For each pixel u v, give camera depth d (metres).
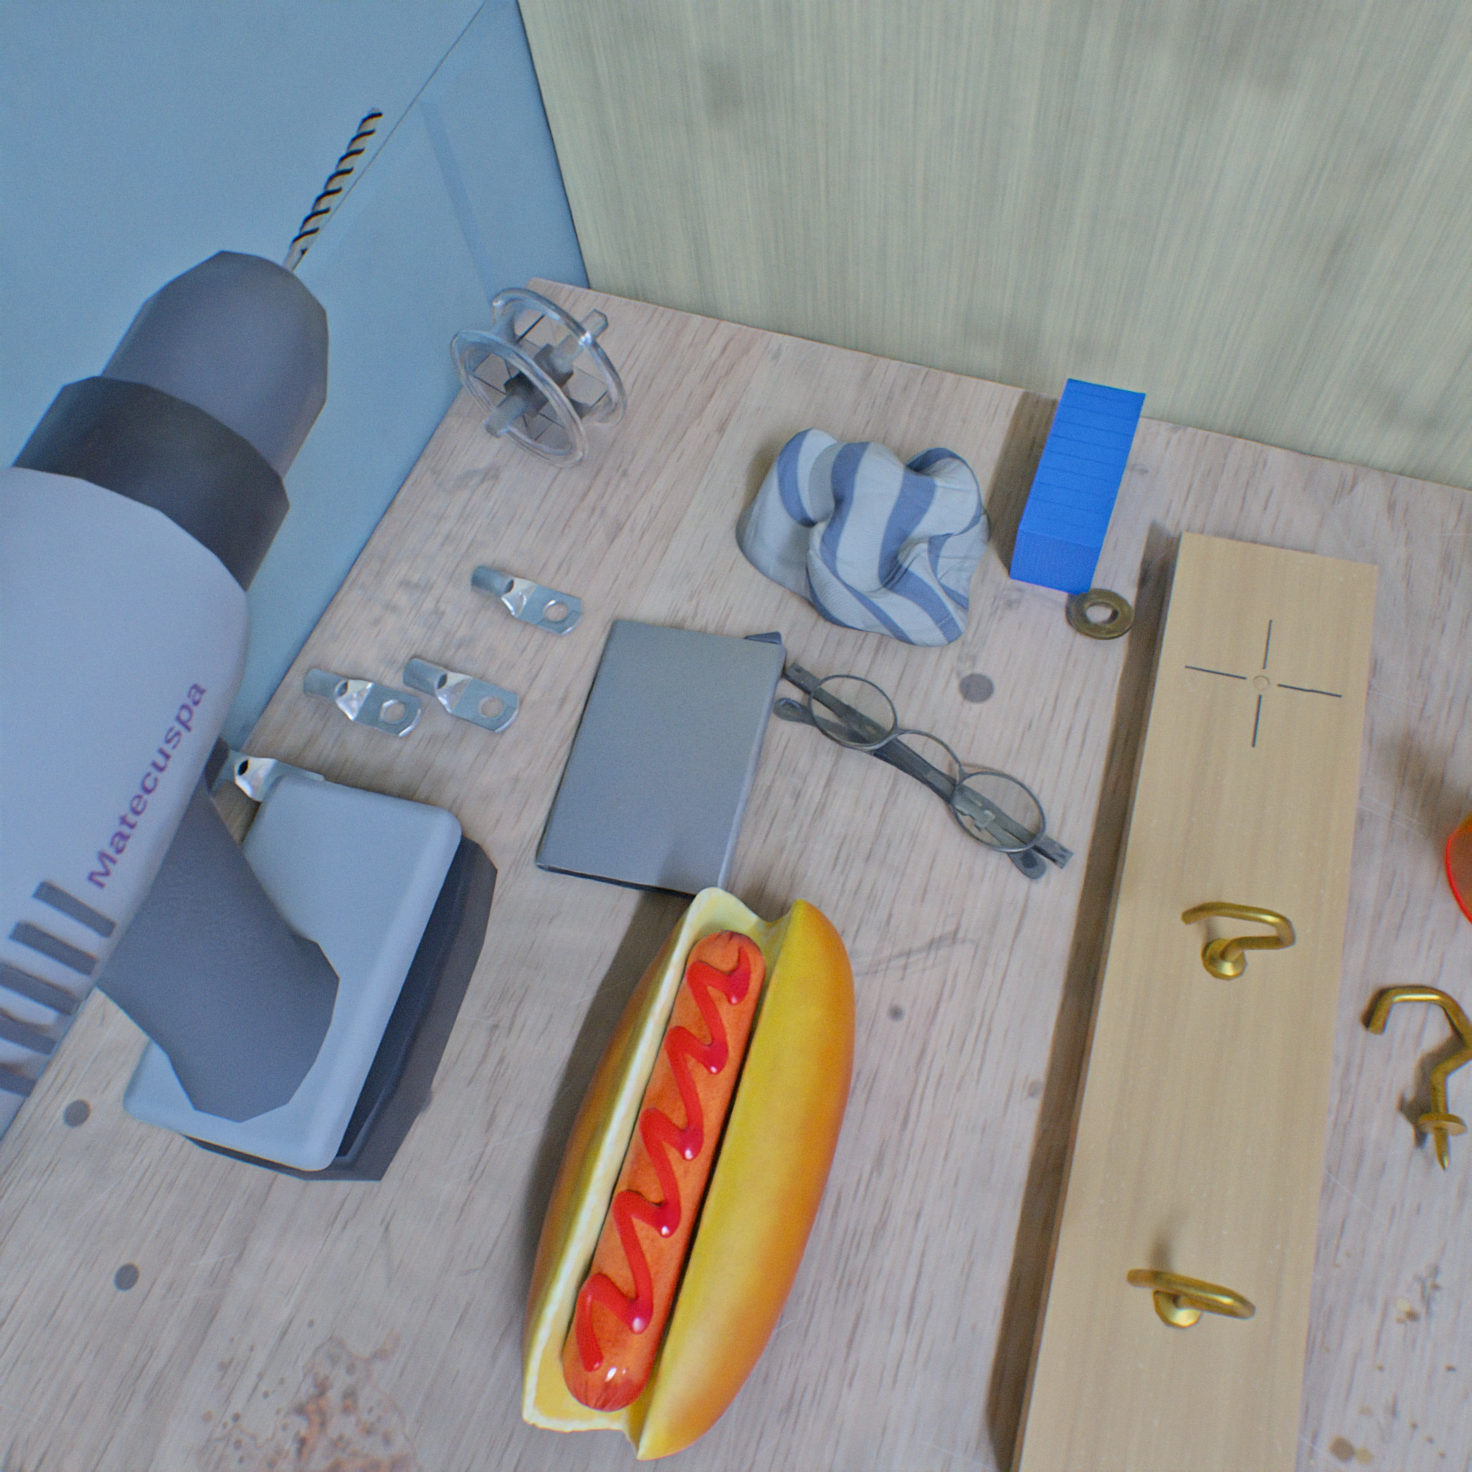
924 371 0.499
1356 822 0.401
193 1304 0.366
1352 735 0.394
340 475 0.462
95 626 0.224
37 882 0.216
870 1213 0.361
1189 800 0.389
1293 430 0.513
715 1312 0.317
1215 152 0.421
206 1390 0.355
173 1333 0.363
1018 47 0.415
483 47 0.467
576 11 0.466
